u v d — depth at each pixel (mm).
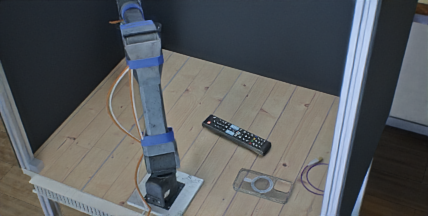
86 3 1680
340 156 1051
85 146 1670
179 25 1892
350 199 1298
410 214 2330
